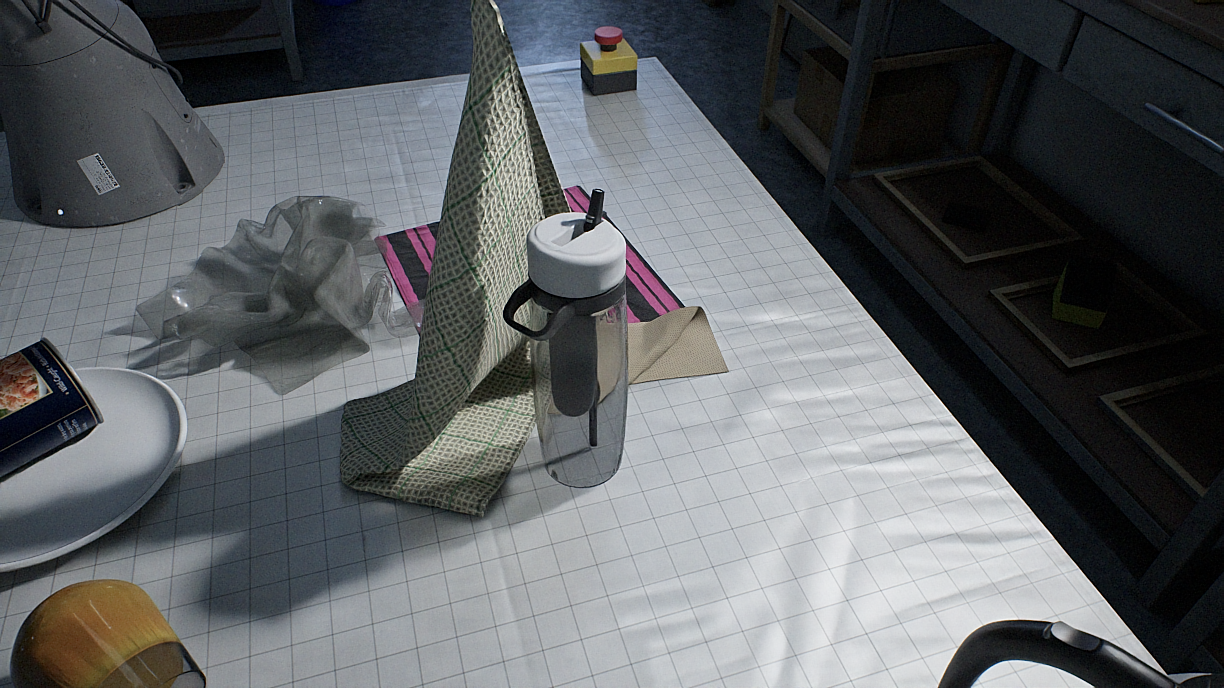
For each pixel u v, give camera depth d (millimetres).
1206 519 1311
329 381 807
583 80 1284
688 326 867
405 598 637
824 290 914
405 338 853
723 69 3051
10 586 642
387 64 3064
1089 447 1516
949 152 2462
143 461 720
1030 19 1452
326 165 1100
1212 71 1159
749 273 936
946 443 754
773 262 951
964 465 736
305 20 3359
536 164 640
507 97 556
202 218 1008
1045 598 640
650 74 1306
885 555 668
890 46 2142
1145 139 1889
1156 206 1896
